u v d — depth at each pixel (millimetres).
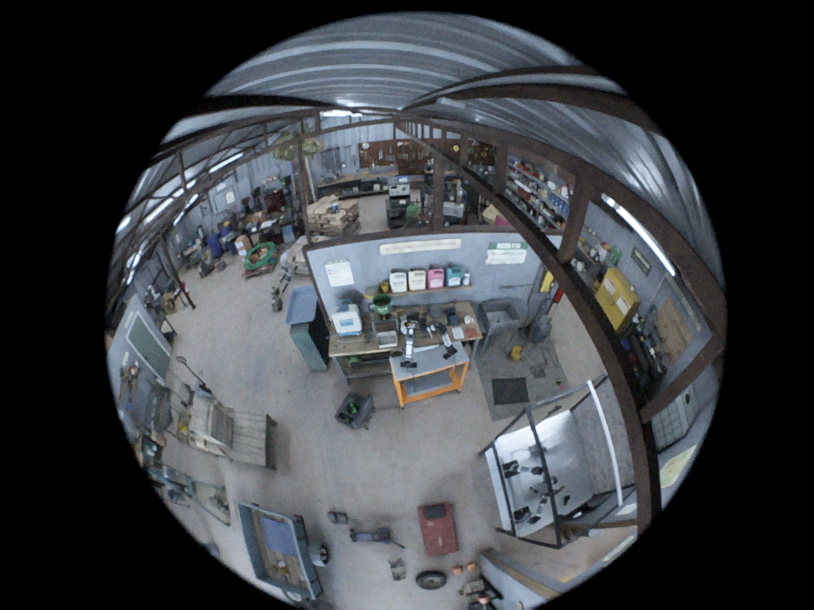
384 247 2821
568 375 3759
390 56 286
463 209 6527
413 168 8583
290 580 1019
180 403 3099
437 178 2259
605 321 556
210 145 2104
